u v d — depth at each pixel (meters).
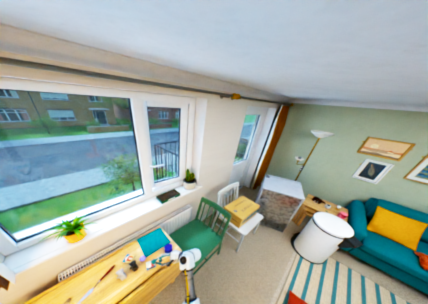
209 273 1.479
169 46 0.467
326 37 0.321
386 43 0.323
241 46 0.414
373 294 1.428
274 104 2.093
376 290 1.463
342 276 1.560
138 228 1.272
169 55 0.566
